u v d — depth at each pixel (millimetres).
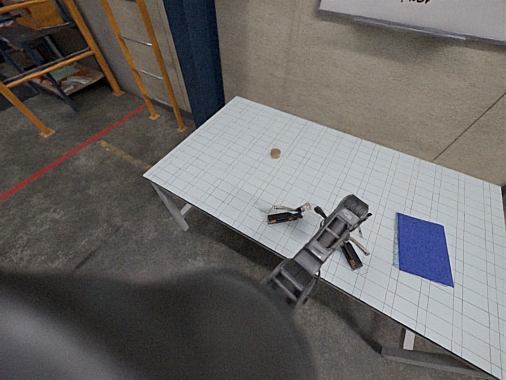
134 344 71
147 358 68
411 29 992
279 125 1314
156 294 104
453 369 787
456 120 1180
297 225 914
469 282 780
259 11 1301
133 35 2007
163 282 119
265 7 1268
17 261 1520
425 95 1172
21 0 1956
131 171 2019
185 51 1451
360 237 882
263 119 1349
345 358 1204
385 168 1107
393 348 1123
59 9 2307
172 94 2046
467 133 1193
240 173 1085
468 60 991
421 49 1047
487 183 1051
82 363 64
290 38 1319
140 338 73
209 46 1632
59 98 2745
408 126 1330
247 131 1279
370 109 1375
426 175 1080
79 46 2627
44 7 2081
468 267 812
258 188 1029
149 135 2324
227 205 972
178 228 1674
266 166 1114
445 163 1374
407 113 1281
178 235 1639
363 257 833
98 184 1927
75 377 62
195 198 994
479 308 731
